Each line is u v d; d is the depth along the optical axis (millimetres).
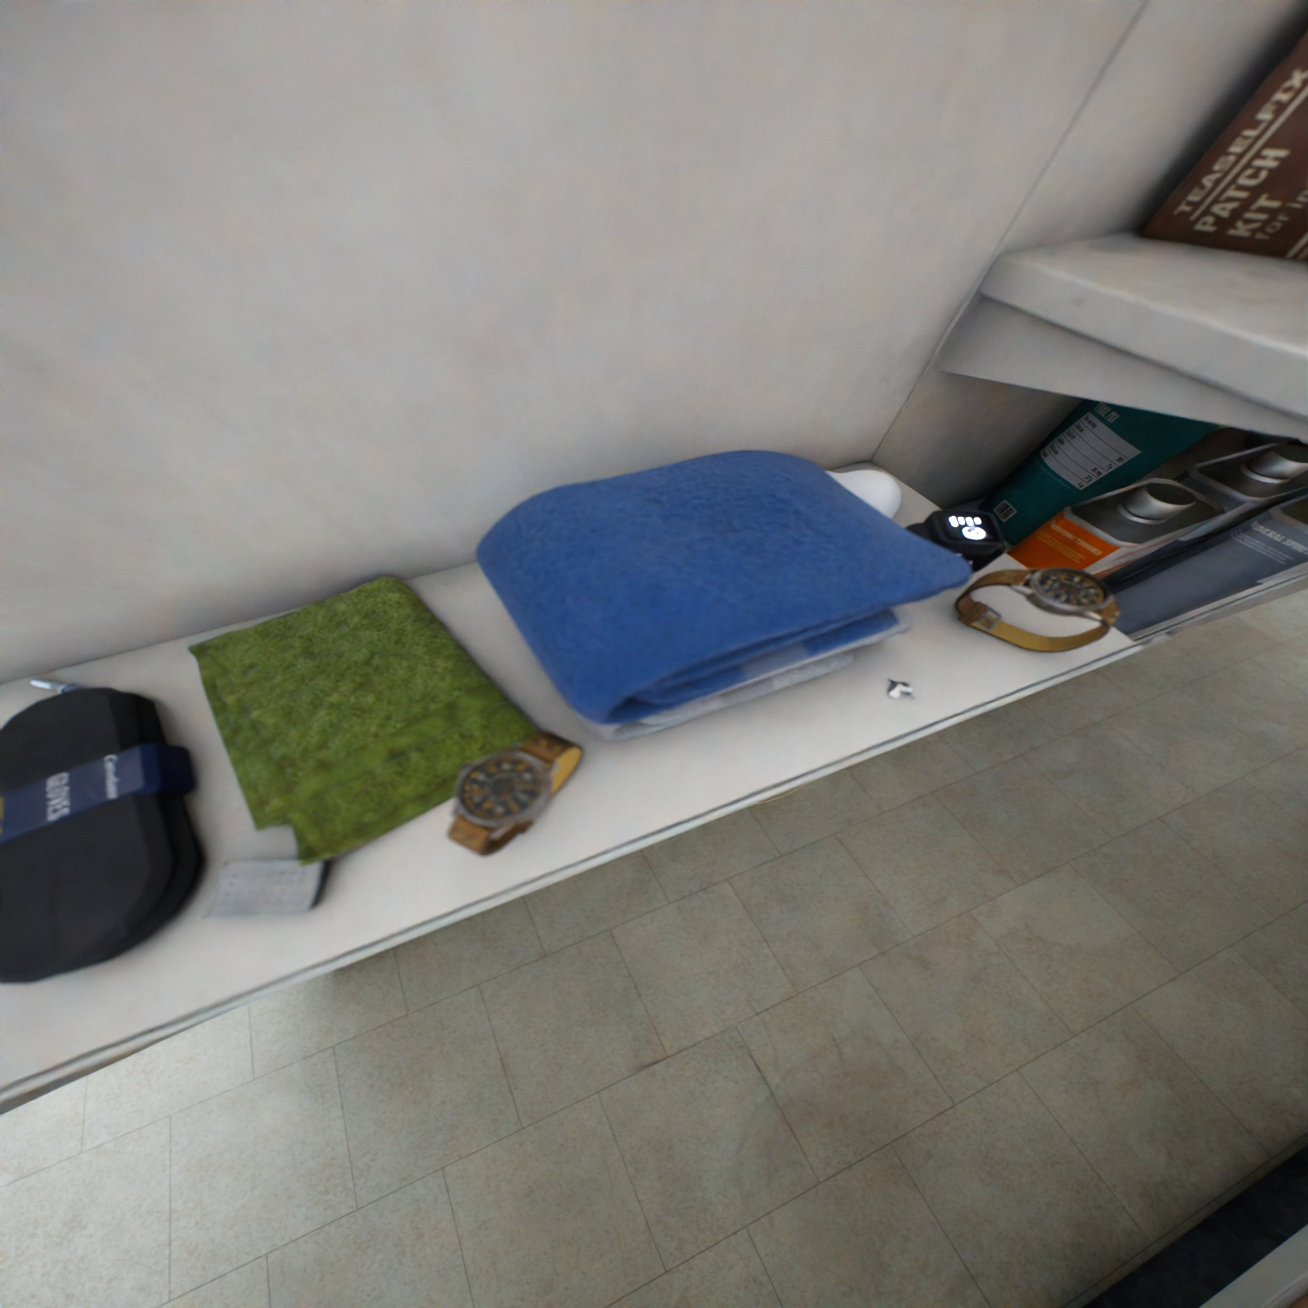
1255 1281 612
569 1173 754
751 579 188
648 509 211
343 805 225
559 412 247
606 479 226
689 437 298
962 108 185
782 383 284
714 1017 864
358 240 158
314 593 309
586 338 216
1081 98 197
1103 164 227
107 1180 758
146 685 281
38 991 196
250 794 231
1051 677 276
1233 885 972
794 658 203
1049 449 458
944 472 470
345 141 137
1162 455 378
